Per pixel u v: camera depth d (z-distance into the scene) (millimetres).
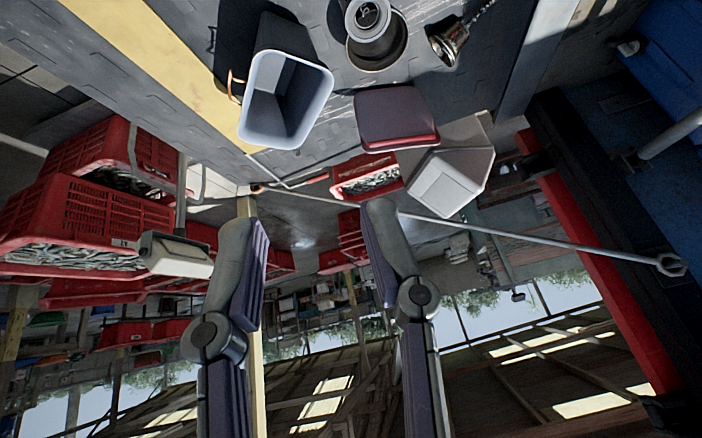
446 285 7722
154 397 8643
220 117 614
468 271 7689
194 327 66
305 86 501
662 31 586
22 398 5912
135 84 514
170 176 1301
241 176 897
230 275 75
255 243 86
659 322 608
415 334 65
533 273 2672
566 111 761
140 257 940
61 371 6628
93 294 1979
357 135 794
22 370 5764
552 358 4086
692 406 608
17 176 1573
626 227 633
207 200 2284
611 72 791
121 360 5696
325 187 2542
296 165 866
